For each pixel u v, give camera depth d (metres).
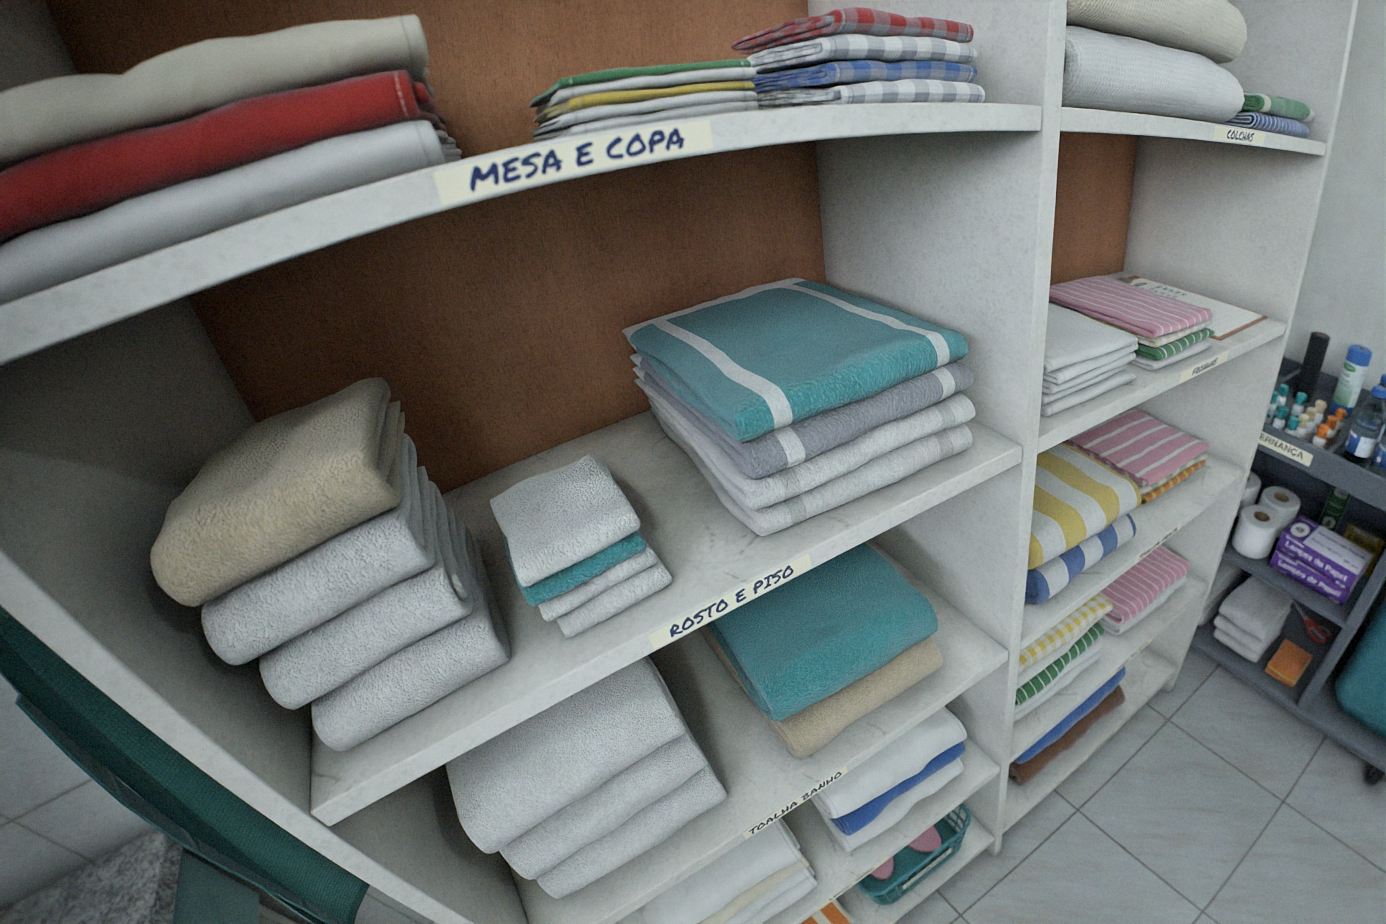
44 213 0.104
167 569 0.184
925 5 0.472
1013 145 0.485
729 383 0.478
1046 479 0.977
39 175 0.097
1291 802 1.450
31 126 0.089
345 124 0.181
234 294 0.329
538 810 0.442
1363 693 1.397
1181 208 1.104
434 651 0.335
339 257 0.388
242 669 0.259
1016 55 0.436
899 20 0.346
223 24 0.234
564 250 0.550
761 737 0.728
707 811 0.639
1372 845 1.329
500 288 0.519
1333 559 1.340
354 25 0.163
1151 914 1.233
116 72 0.195
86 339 0.182
